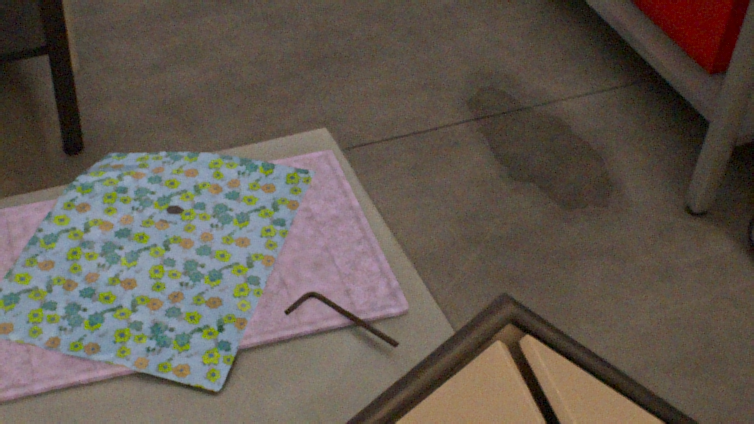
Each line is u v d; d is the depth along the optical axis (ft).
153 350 2.518
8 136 7.834
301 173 2.982
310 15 9.112
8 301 2.608
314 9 9.180
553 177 7.742
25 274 2.674
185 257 2.738
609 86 8.554
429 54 8.772
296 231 2.827
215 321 2.589
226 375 2.498
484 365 1.054
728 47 7.422
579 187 7.675
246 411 2.427
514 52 8.839
